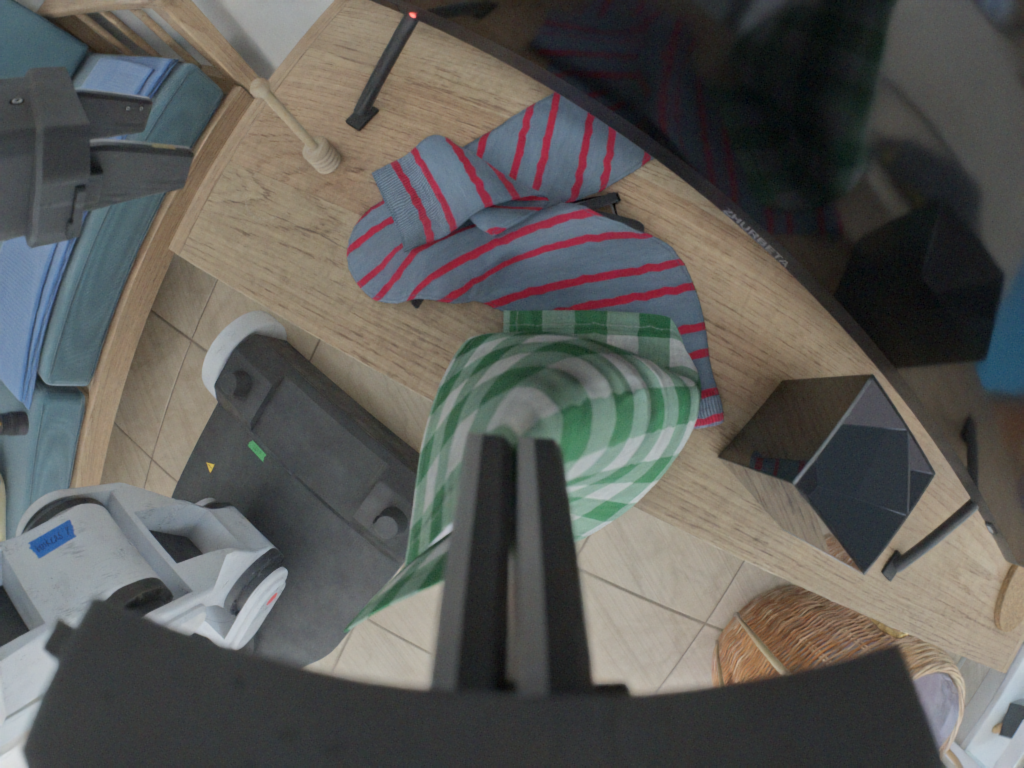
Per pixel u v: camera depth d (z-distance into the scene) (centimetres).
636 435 18.6
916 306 16.5
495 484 8.0
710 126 18.5
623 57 18.0
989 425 16.4
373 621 92.9
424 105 30.6
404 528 70.4
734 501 28.8
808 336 28.7
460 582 5.9
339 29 31.2
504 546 6.8
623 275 29.3
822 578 28.2
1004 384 13.7
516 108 30.2
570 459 13.7
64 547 27.6
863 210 15.1
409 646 92.1
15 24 34.1
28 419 56.0
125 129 17.4
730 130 17.7
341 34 31.2
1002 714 39.1
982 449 18.2
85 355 64.1
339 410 75.7
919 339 17.9
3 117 7.9
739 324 29.0
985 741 39.1
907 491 18.4
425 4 23.0
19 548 23.3
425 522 17.5
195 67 56.8
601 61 19.4
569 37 19.0
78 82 57.9
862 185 14.1
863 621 57.8
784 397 26.5
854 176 14.0
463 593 5.7
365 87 28.7
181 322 96.8
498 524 7.1
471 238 27.7
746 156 18.4
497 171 28.5
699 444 29.1
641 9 14.4
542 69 23.4
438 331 30.1
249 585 60.7
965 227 10.8
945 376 17.8
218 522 58.8
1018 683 39.1
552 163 29.7
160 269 74.1
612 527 90.3
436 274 27.1
